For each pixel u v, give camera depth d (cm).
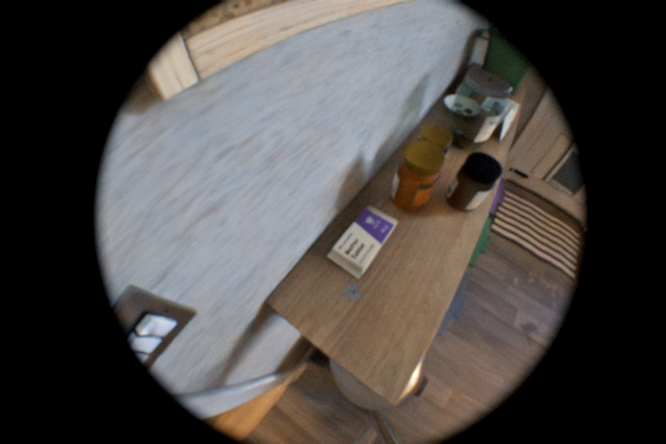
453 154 49.3
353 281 34.2
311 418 97.6
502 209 161.9
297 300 32.8
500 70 62.5
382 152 43.9
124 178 10.2
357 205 42.0
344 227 39.5
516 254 141.9
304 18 12.3
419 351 28.5
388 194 43.3
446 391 101.9
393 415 97.4
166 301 16.0
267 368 56.7
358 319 31.1
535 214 158.6
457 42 48.9
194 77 9.3
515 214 159.2
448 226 39.0
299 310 32.0
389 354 28.5
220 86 12.3
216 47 9.3
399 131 46.1
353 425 95.5
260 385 50.6
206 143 13.6
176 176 13.0
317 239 38.7
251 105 14.9
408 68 33.3
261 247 25.3
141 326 13.7
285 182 22.9
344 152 30.4
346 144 29.7
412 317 31.0
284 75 15.8
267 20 10.5
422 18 28.0
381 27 21.9
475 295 128.7
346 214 41.0
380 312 31.6
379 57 24.9
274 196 22.5
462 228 38.7
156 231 13.4
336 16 14.1
